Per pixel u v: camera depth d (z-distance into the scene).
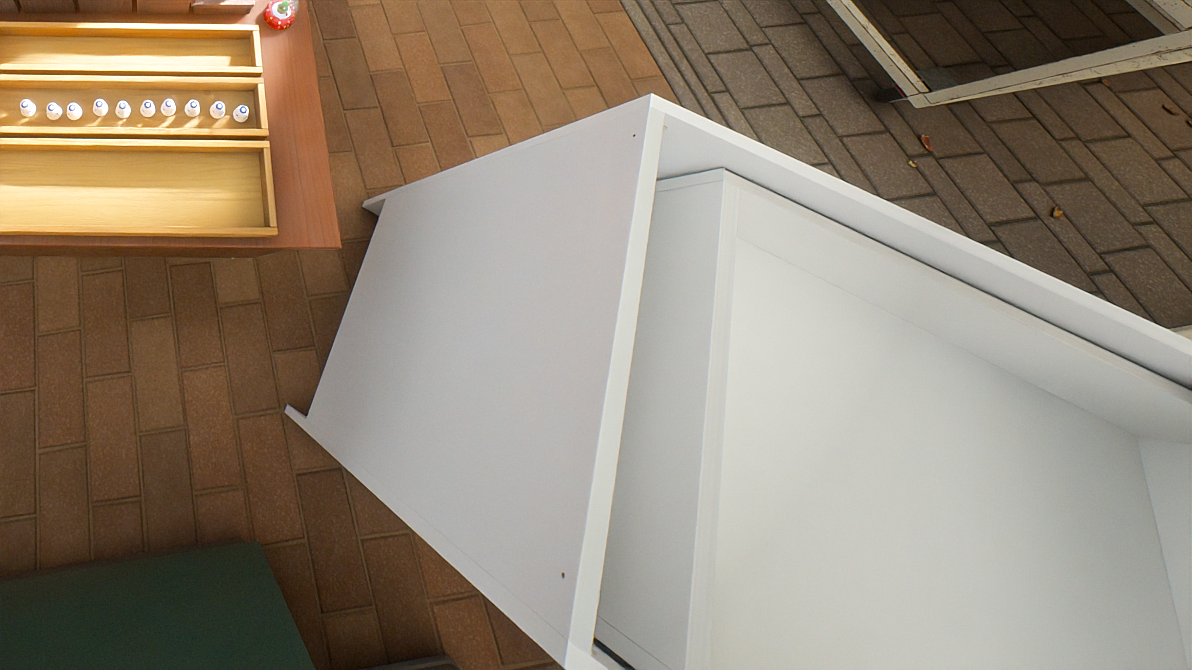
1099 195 1.389
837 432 0.559
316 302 1.251
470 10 1.618
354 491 1.094
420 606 1.017
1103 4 1.658
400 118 1.459
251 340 1.214
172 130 0.714
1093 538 0.523
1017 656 0.485
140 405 1.156
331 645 0.991
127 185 0.713
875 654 0.484
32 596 0.902
